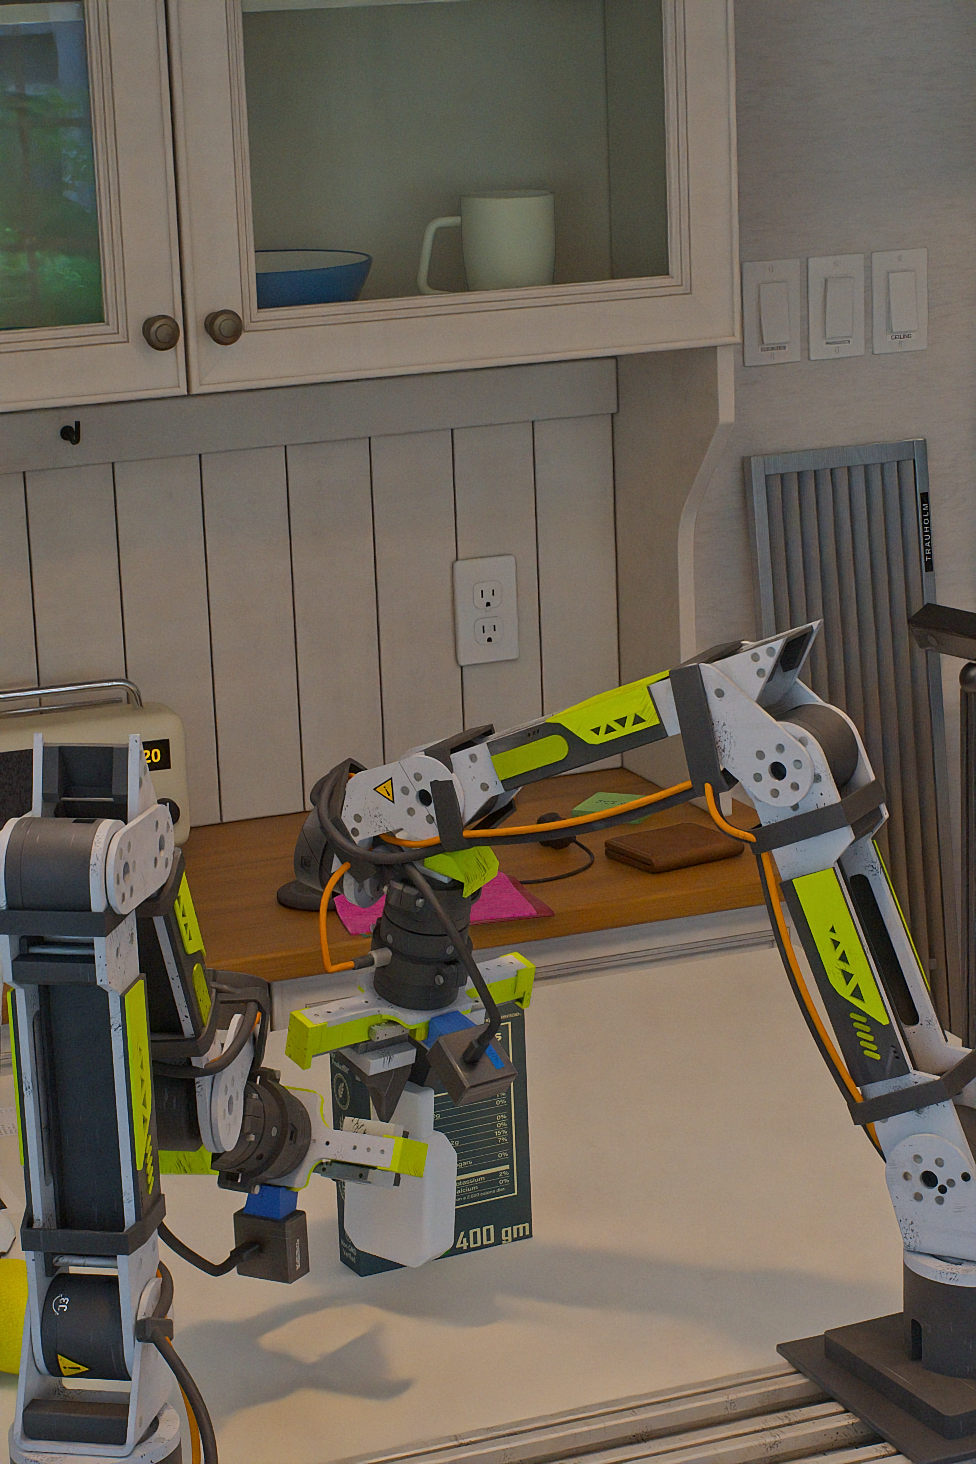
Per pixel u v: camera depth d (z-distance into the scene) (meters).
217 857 3.519
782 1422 2.060
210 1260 2.415
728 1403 2.096
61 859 1.792
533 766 2.119
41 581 3.513
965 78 3.807
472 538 3.684
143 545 3.546
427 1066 2.271
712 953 3.413
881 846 3.891
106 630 3.550
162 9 3.143
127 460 3.505
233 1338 2.282
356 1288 2.357
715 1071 2.758
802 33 3.721
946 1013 3.938
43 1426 1.853
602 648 3.770
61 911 1.795
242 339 3.240
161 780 3.483
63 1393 1.912
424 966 2.206
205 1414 1.793
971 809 2.649
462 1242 2.407
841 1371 2.111
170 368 3.223
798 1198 2.487
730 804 3.599
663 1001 2.935
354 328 3.280
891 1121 2.061
